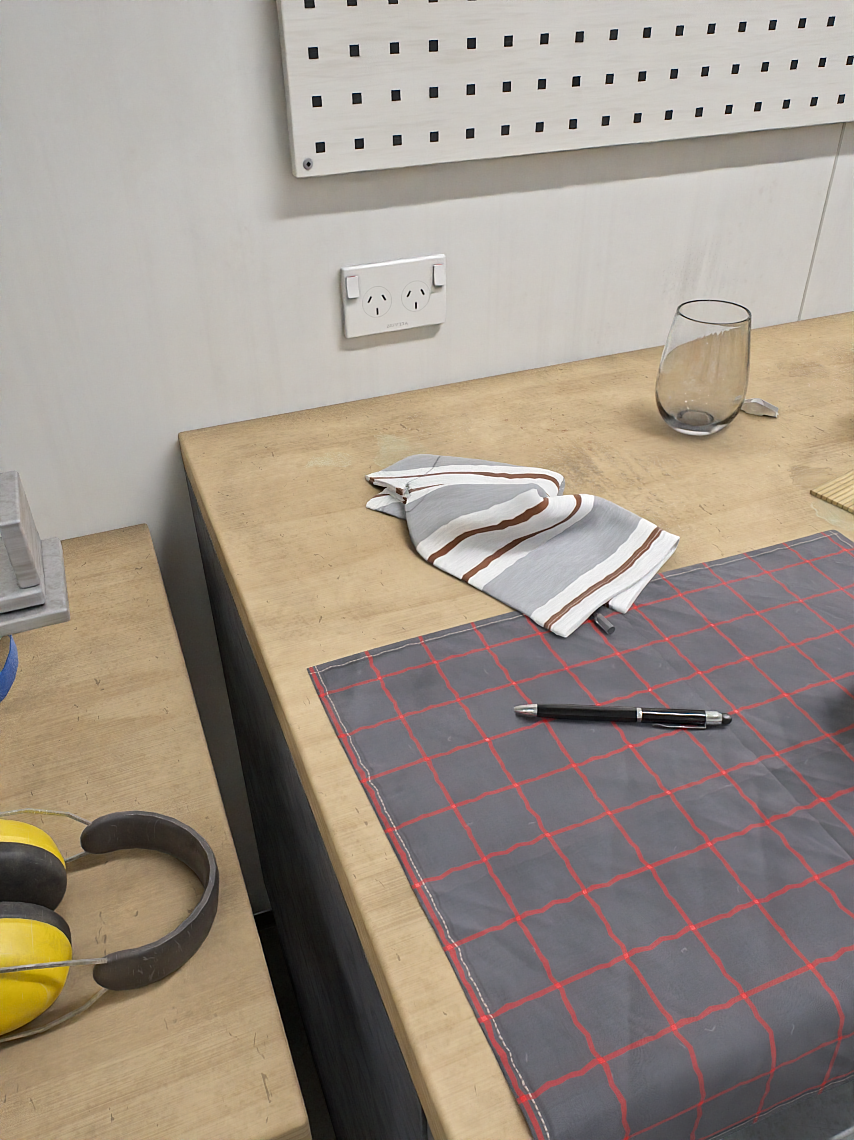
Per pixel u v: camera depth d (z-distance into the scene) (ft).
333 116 2.676
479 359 3.402
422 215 3.020
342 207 2.908
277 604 2.276
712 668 2.040
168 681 2.532
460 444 2.975
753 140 3.331
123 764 2.279
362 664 2.077
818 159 3.481
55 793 2.205
